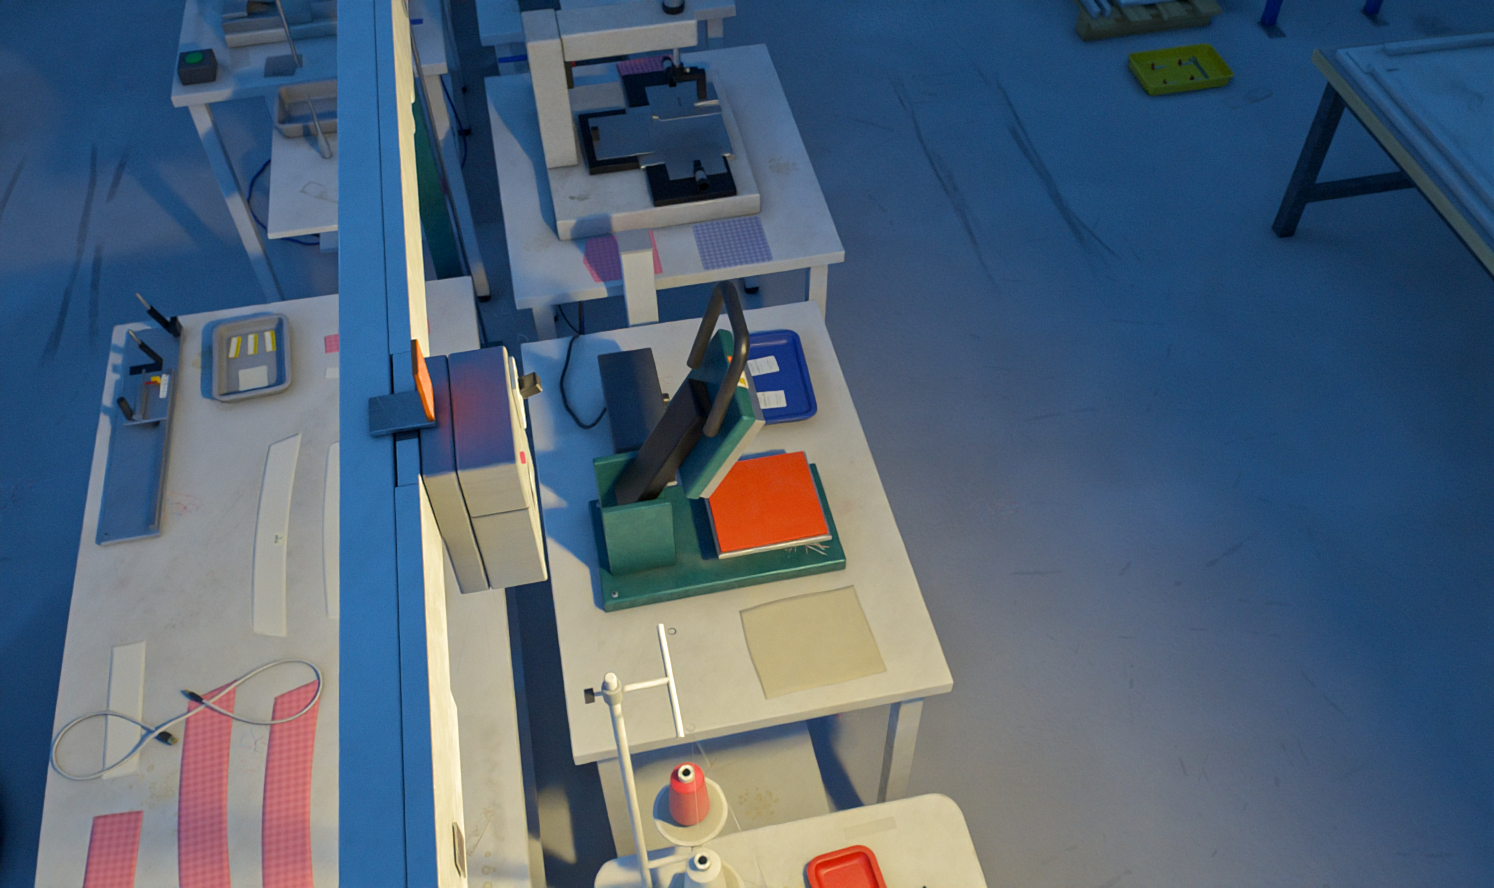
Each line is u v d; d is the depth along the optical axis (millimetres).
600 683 1986
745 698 1967
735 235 2709
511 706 1963
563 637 2041
